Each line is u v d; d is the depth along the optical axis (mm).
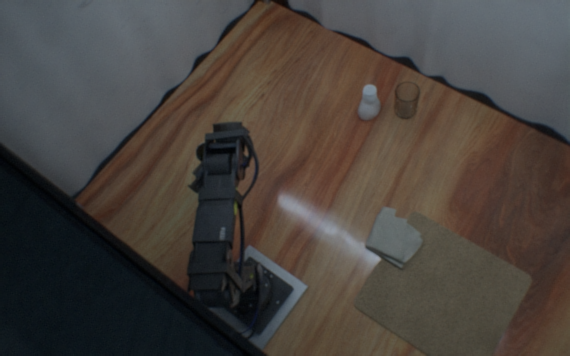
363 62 1608
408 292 1295
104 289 2247
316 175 1466
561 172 1379
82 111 1403
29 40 1165
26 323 2227
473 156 1430
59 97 1314
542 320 1232
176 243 1433
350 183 1443
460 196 1386
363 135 1501
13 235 2415
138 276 539
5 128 1225
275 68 1641
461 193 1390
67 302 2244
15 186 2527
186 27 1580
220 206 983
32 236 2400
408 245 1329
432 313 1266
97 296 2238
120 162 1567
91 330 2178
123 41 1383
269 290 1267
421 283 1300
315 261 1362
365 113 1477
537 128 1697
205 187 1018
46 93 1275
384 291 1303
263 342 1282
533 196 1361
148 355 2105
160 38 1485
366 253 1354
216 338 502
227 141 1098
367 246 1343
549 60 1231
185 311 517
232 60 1676
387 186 1425
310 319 1301
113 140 1566
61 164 1426
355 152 1481
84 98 1388
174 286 529
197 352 2085
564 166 1385
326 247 1374
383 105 1534
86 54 1312
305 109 1563
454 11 1308
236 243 1411
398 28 1488
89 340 2162
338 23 1639
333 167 1470
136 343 2131
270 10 1744
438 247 1332
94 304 2225
